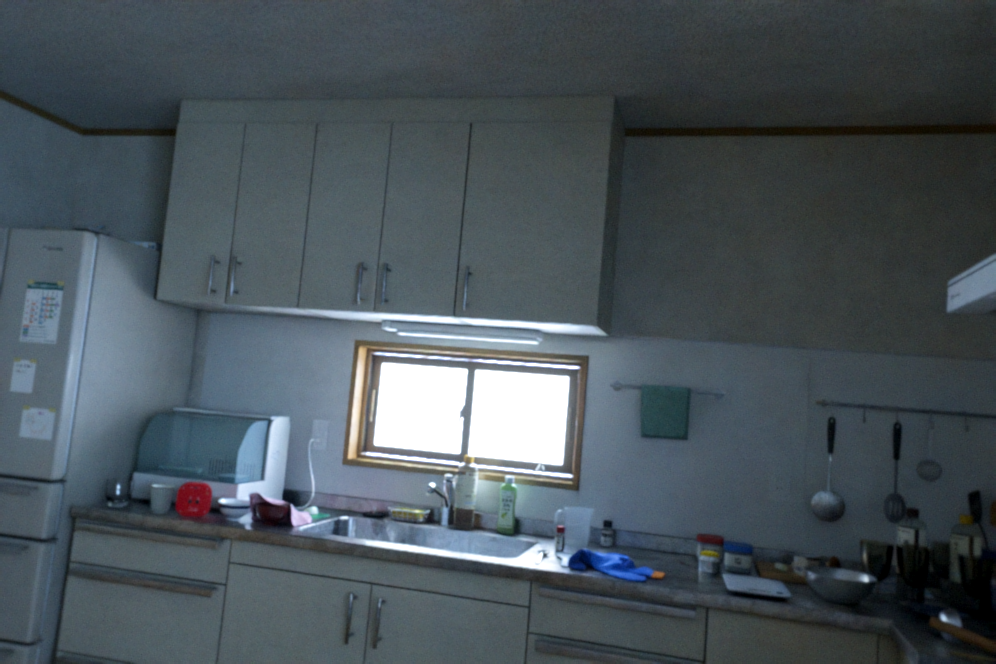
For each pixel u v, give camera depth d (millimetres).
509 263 2825
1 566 2811
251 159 3130
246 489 2990
